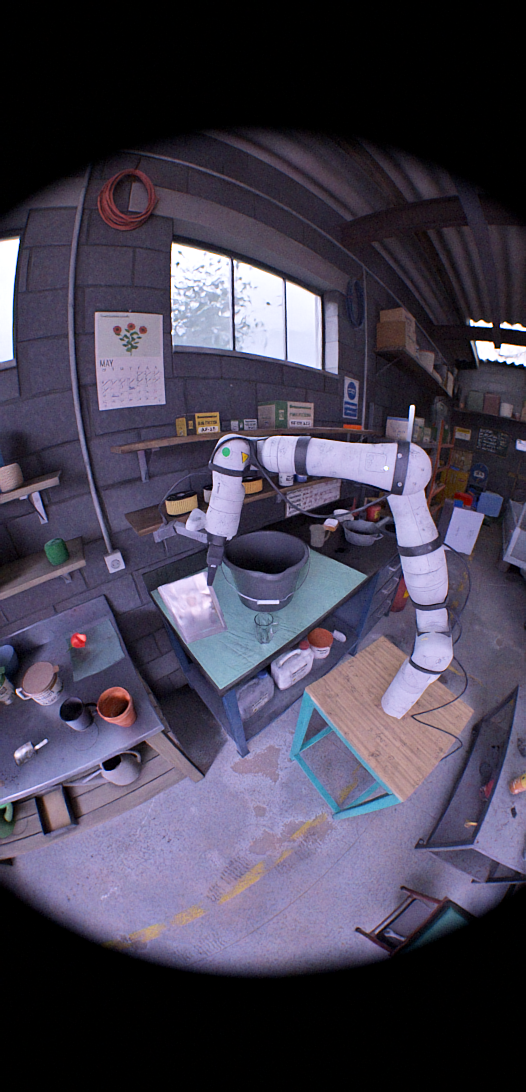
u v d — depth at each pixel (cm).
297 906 41.6
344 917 33.3
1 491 48.1
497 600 210.0
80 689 66.3
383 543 150.2
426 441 217.3
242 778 102.9
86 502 81.1
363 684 69.9
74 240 30.5
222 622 65.7
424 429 204.9
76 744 49.3
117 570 95.4
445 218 40.5
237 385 103.9
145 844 64.8
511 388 287.5
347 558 135.3
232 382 101.6
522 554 179.8
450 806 64.4
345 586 113.0
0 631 67.3
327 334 134.8
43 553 71.2
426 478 33.5
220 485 46.9
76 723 50.6
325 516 44.9
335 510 184.1
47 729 50.6
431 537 39.8
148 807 83.0
